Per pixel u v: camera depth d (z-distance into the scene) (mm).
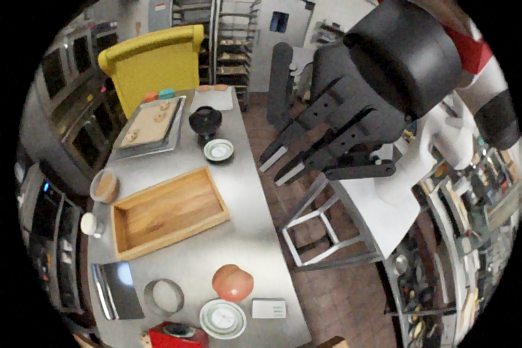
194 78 1043
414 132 1807
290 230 1268
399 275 845
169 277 240
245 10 1364
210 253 299
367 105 76
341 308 868
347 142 90
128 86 740
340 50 62
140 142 390
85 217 188
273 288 275
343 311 849
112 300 134
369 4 1200
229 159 471
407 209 462
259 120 2172
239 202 390
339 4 1330
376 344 557
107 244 222
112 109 1046
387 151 92
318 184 596
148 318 158
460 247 339
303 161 122
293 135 106
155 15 873
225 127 564
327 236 1281
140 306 169
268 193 1457
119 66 564
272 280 286
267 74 2498
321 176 569
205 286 251
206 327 181
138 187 346
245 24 1571
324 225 1228
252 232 349
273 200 1421
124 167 370
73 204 613
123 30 796
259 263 306
